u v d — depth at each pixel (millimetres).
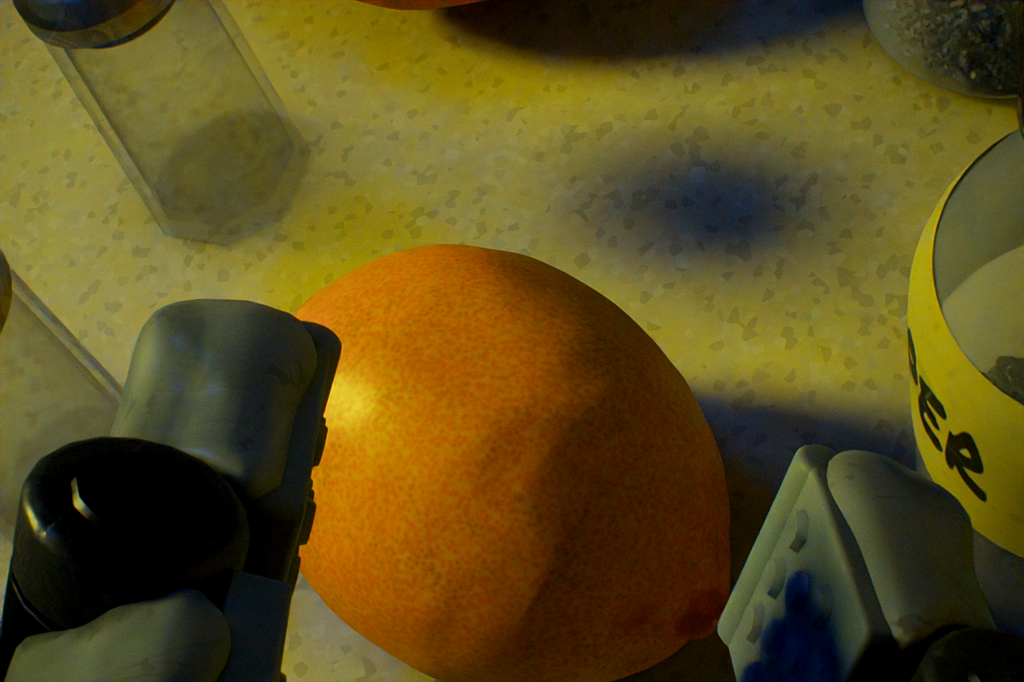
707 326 361
